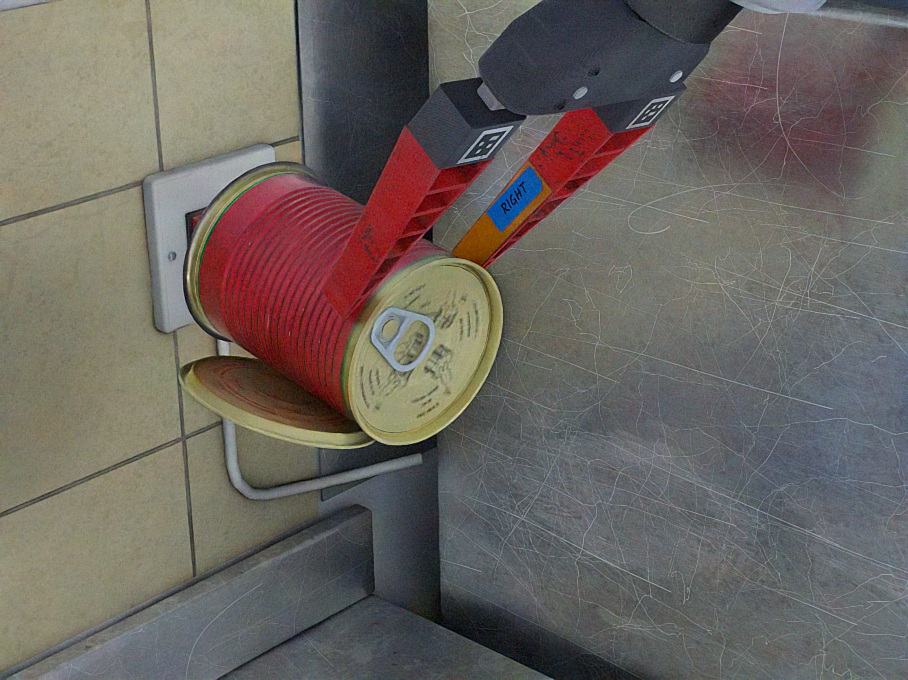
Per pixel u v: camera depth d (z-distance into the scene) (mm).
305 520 1061
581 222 925
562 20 615
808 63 804
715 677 956
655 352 917
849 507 861
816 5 606
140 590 974
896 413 827
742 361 880
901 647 865
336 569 1069
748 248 857
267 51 946
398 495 1126
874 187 799
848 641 886
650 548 960
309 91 975
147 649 967
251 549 1036
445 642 1050
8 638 913
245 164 941
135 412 939
